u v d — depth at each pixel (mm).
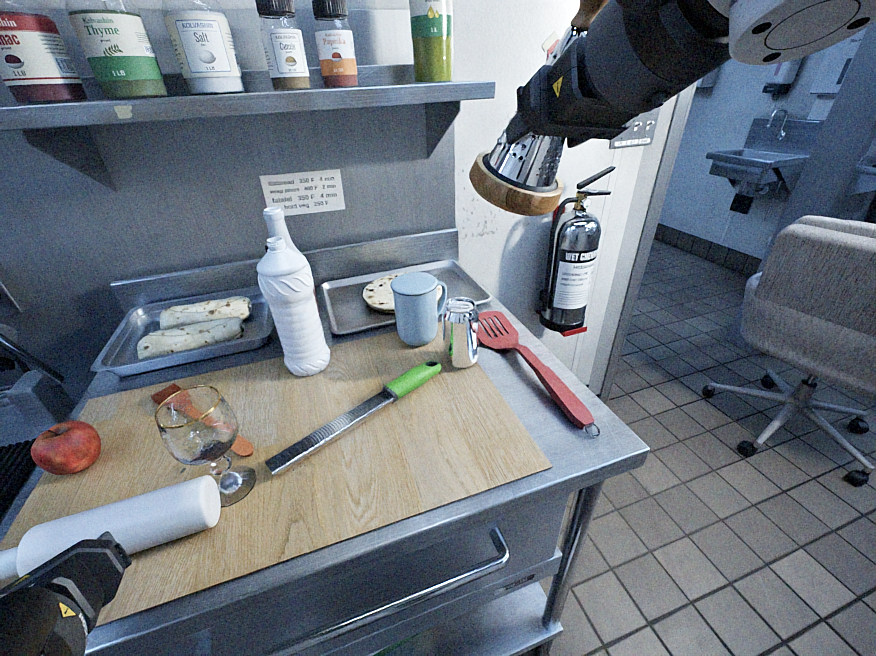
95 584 316
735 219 2911
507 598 1006
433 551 546
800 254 1238
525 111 360
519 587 716
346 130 917
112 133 782
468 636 941
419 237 1067
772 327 1410
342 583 510
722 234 3027
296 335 666
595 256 1166
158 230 894
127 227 871
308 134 896
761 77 2566
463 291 983
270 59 664
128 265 910
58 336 937
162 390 682
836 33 199
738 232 2910
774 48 210
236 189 904
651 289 2799
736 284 2807
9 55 557
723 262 3058
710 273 2973
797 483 1459
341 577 456
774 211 2657
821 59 2266
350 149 941
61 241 844
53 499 520
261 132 864
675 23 236
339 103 658
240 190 908
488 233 1189
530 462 536
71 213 825
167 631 400
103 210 841
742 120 2727
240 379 719
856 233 1143
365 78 870
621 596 1170
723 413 1771
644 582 1199
